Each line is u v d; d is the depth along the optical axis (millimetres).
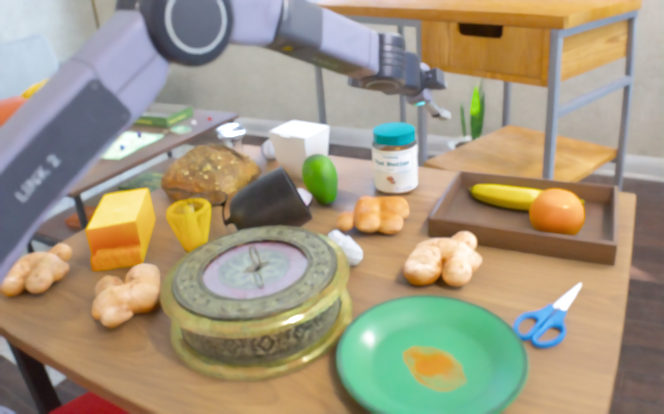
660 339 1579
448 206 897
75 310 727
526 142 1931
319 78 2175
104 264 820
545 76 1395
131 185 2676
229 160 1008
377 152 954
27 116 398
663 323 1645
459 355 584
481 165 1776
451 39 1594
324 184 944
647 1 2352
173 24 432
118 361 626
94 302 695
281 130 1060
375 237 842
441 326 630
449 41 1602
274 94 3609
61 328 691
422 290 706
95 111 413
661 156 2563
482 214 871
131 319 701
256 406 548
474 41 1533
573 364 558
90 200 2587
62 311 727
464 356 582
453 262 696
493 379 545
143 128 2646
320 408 539
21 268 773
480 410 494
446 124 3076
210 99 3916
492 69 1513
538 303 660
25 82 3358
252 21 497
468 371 561
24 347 677
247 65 3634
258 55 3558
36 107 401
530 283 699
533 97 2784
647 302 1759
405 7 1707
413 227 861
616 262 721
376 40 629
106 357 634
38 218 401
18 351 789
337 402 545
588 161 1731
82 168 416
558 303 649
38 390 822
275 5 508
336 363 569
